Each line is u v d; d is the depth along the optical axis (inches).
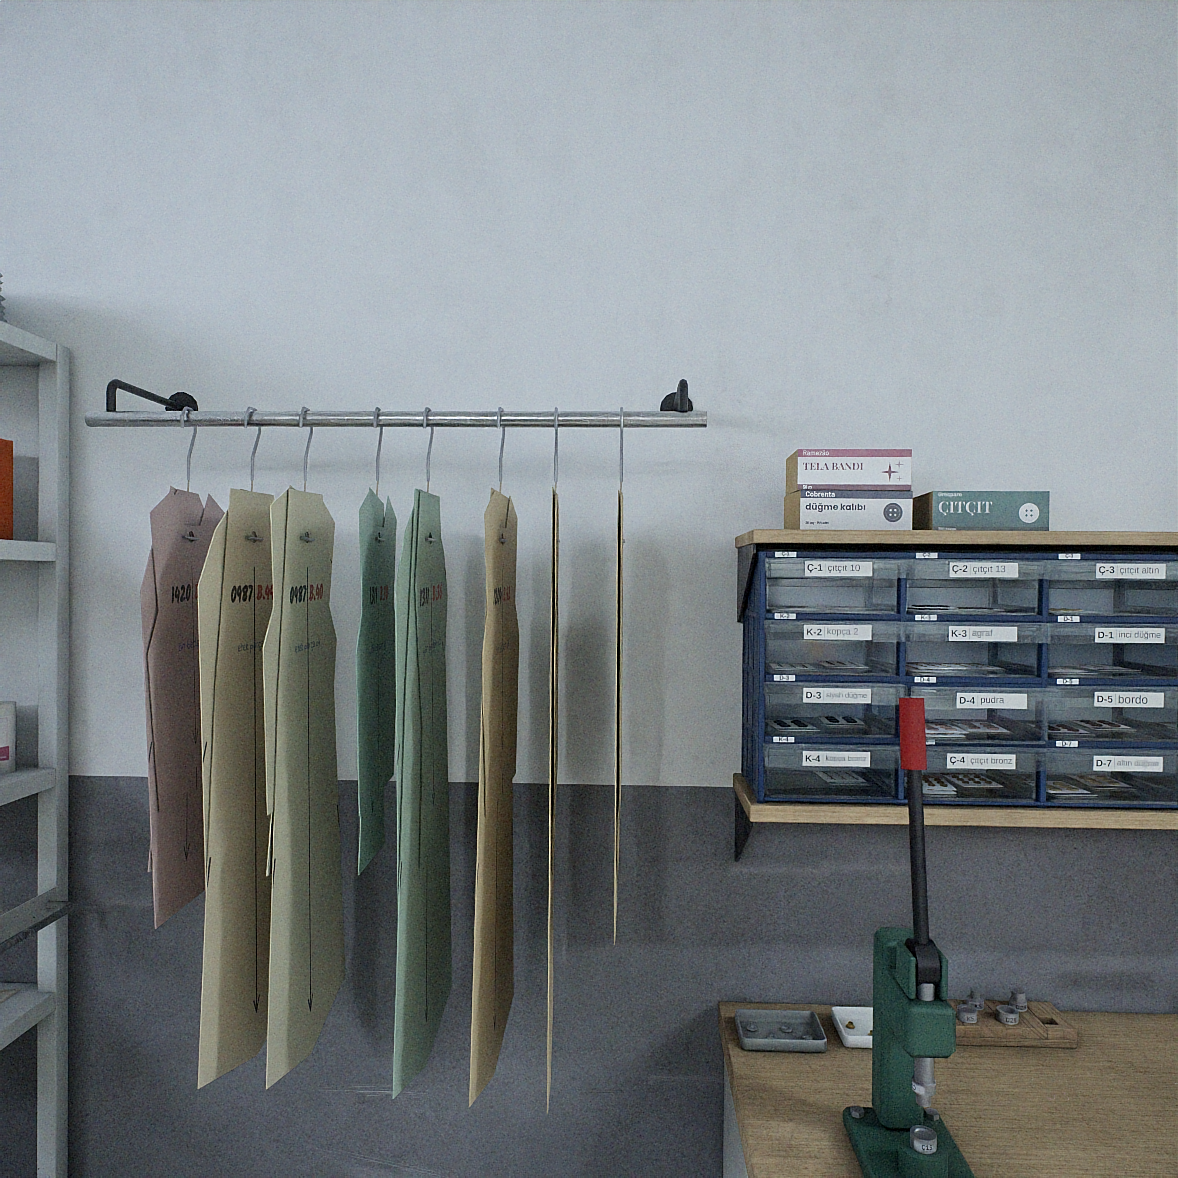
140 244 54.64
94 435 54.88
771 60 53.02
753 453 53.29
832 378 53.06
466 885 54.24
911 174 52.76
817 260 53.03
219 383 54.54
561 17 53.49
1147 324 52.31
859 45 52.81
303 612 46.40
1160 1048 48.19
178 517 45.73
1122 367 52.39
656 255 53.40
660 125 53.32
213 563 43.17
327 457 54.32
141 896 55.05
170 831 45.30
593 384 53.63
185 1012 55.01
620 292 53.51
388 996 54.50
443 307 53.94
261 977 48.33
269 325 54.38
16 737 52.72
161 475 54.74
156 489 54.76
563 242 53.62
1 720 51.61
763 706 45.98
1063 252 52.46
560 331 53.68
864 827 53.25
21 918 50.50
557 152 53.58
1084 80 52.31
